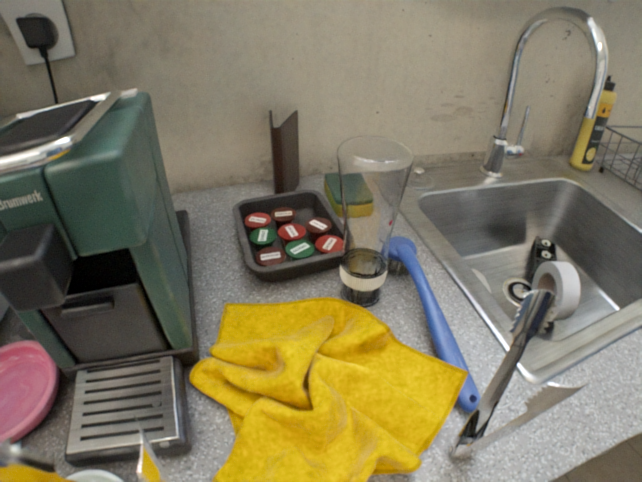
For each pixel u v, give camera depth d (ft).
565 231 2.458
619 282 1.970
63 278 0.602
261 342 1.068
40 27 1.223
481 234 2.380
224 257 1.585
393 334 1.185
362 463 0.806
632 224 1.854
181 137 1.870
